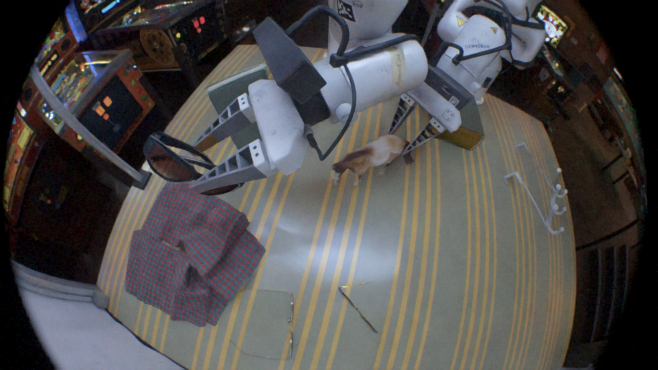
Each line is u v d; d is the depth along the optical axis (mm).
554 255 403
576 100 2266
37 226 502
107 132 696
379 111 589
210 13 975
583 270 1017
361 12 147
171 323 337
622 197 1454
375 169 503
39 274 137
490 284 385
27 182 364
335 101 192
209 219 436
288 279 395
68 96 577
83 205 988
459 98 240
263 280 393
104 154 324
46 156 558
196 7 841
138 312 335
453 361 317
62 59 469
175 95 1751
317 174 494
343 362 328
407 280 397
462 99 237
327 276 400
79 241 948
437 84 256
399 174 500
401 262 413
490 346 321
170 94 1765
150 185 473
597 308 658
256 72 353
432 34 2090
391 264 411
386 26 171
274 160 184
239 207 455
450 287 388
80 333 162
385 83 190
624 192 1531
